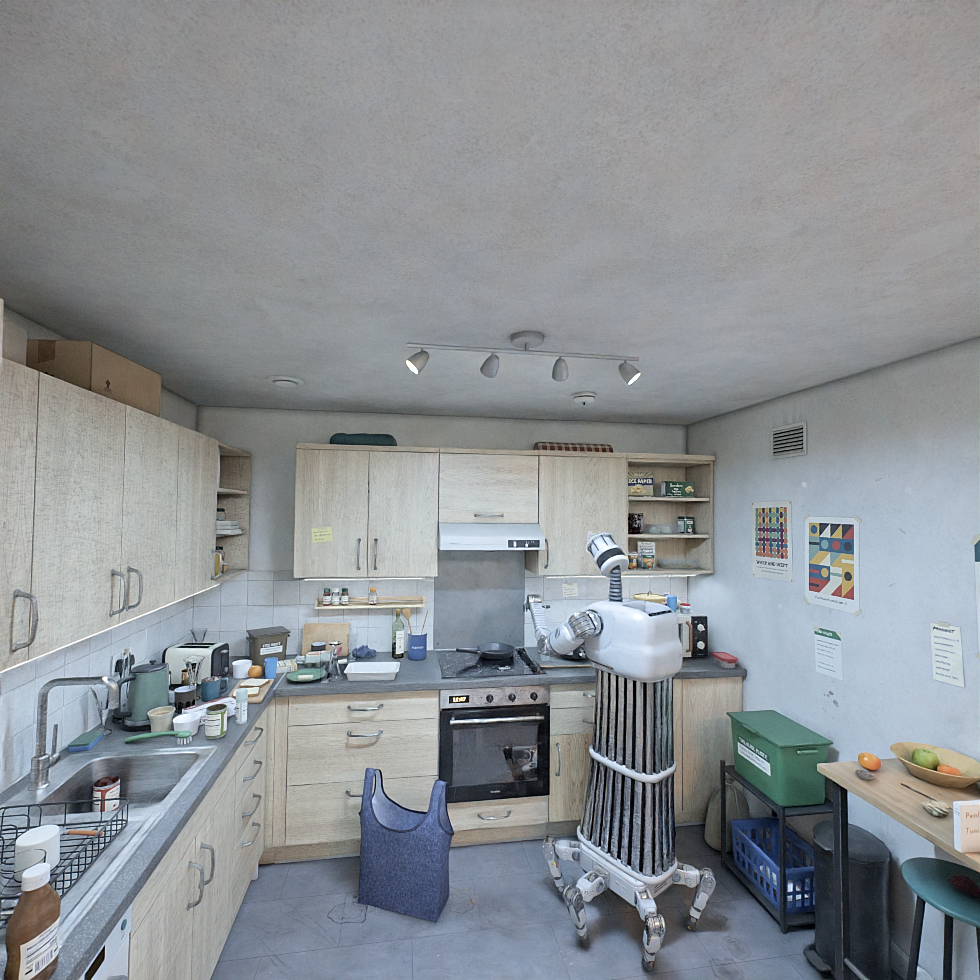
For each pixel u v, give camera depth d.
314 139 0.851
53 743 1.676
